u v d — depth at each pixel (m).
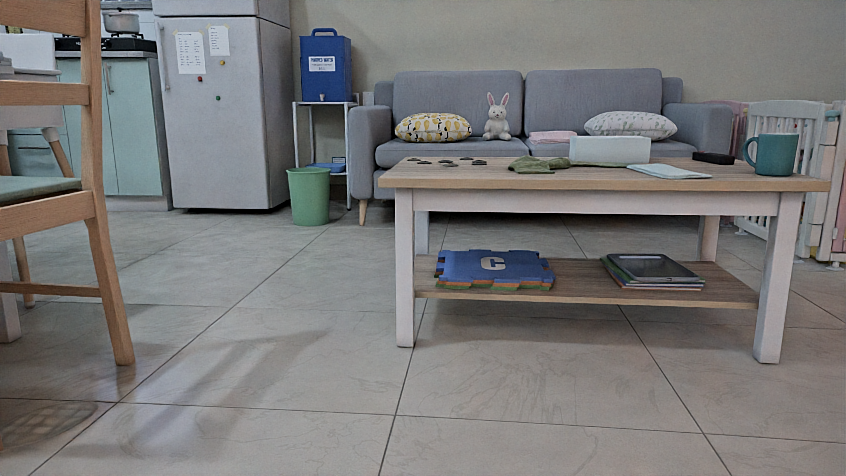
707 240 1.841
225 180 3.304
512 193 1.444
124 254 2.522
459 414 1.231
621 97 3.305
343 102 3.437
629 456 1.089
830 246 2.242
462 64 3.605
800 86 3.436
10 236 1.165
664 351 1.535
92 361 1.496
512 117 3.382
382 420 1.209
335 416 1.225
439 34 3.581
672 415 1.229
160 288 2.066
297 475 1.036
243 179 3.291
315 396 1.308
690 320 1.749
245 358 1.502
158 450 1.115
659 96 3.310
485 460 1.075
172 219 3.254
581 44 3.508
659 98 3.310
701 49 3.447
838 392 1.330
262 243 2.703
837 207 2.210
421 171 1.553
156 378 1.400
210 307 1.873
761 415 1.232
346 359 1.492
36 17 1.161
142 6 3.717
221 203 3.336
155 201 3.469
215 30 3.126
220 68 3.168
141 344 1.595
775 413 1.240
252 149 3.248
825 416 1.231
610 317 1.772
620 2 3.437
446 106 3.402
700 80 3.483
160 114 3.372
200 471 1.051
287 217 3.298
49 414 1.248
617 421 1.205
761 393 1.322
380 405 1.268
